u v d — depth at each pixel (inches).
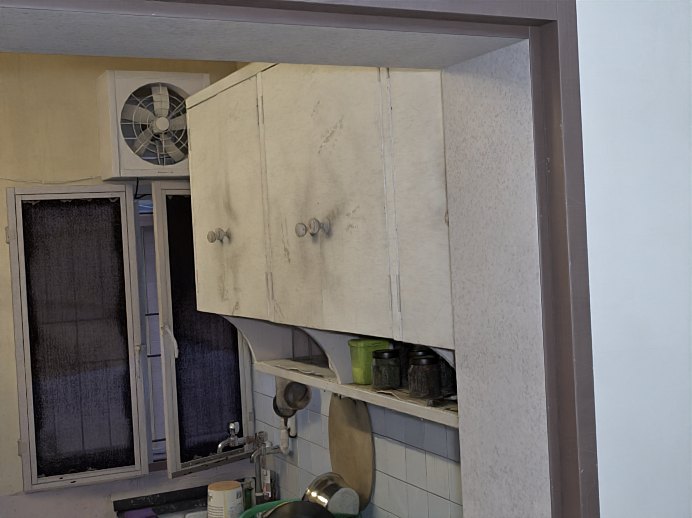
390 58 47.71
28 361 128.02
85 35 39.20
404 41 43.73
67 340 130.15
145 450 133.71
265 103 82.96
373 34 41.88
